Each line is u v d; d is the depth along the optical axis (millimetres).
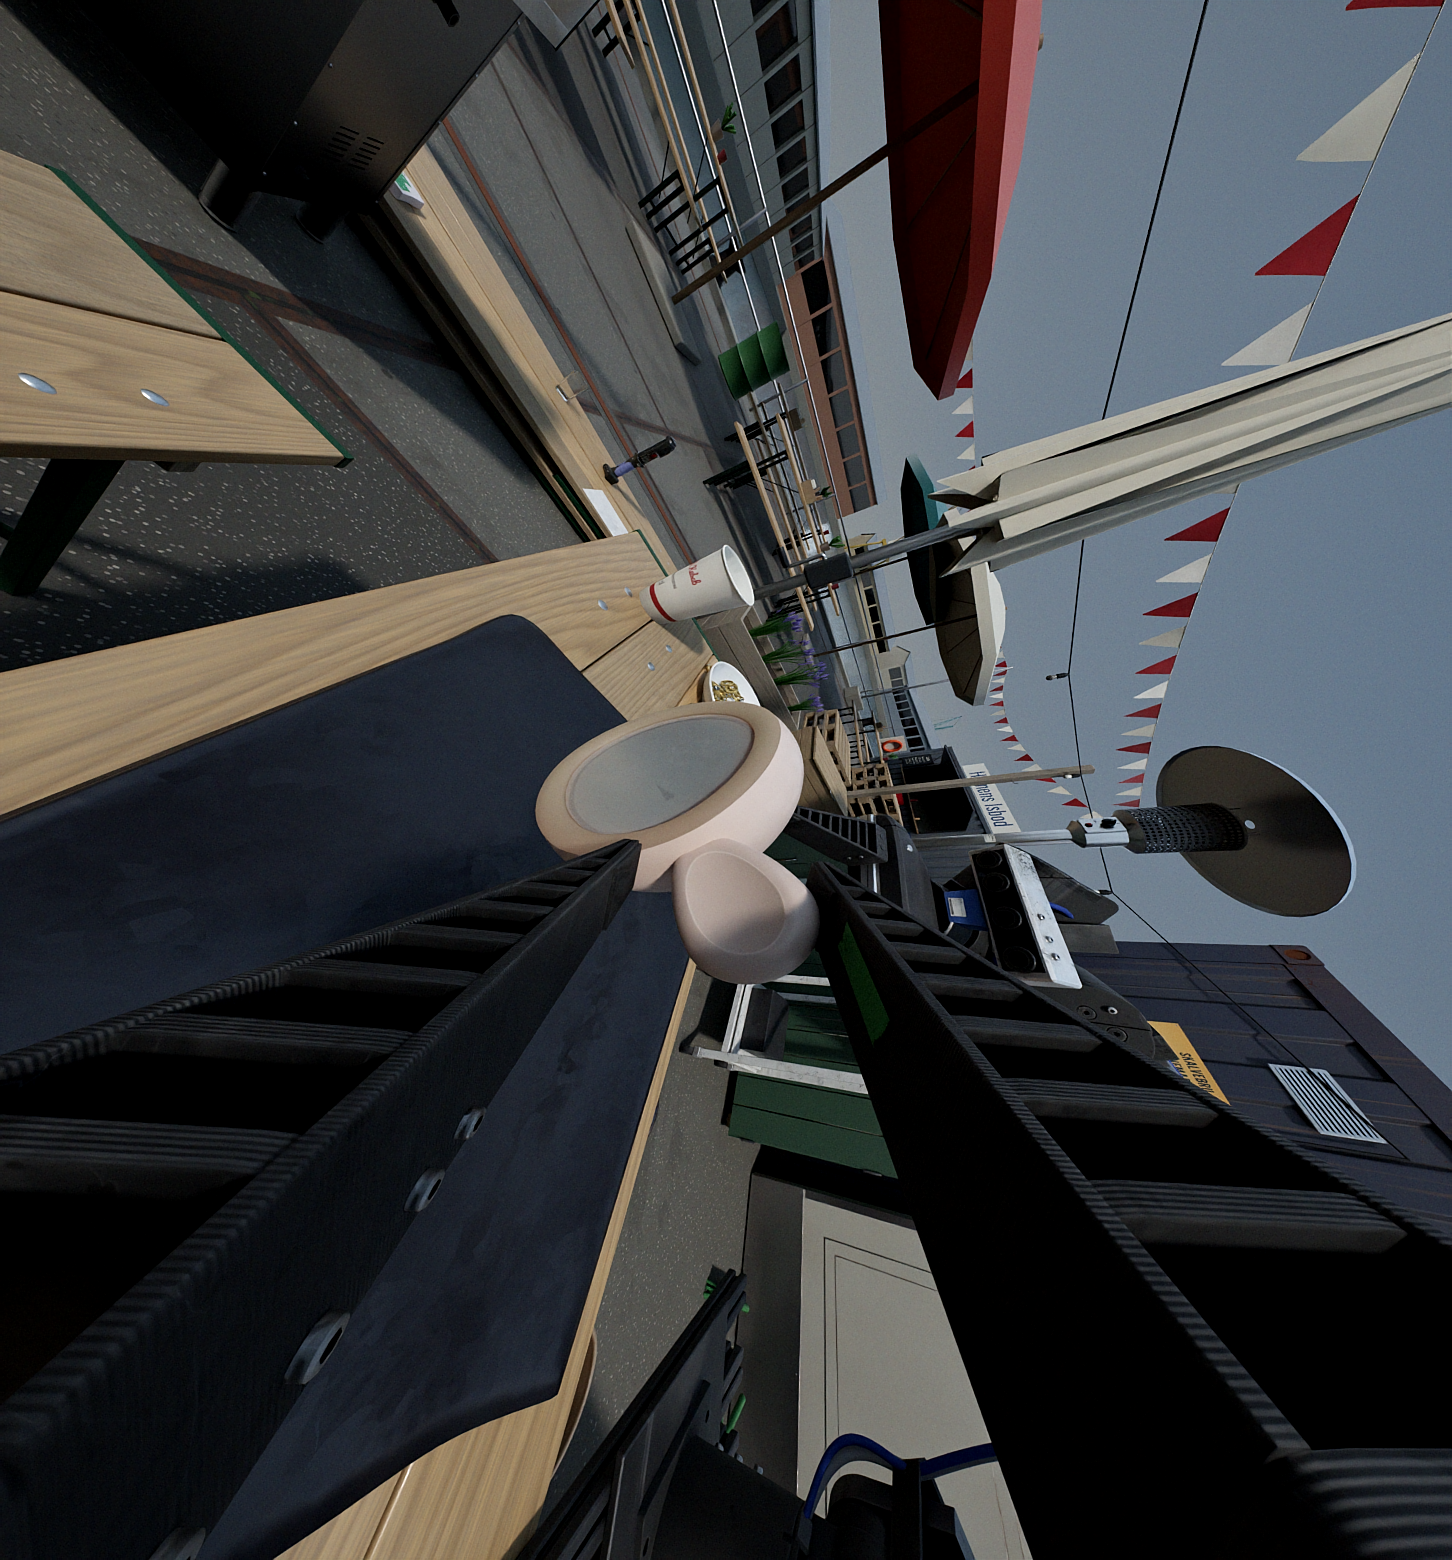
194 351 387
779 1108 1533
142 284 366
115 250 355
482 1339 195
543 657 316
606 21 3362
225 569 680
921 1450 1113
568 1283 227
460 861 235
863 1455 239
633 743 159
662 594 485
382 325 1044
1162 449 685
